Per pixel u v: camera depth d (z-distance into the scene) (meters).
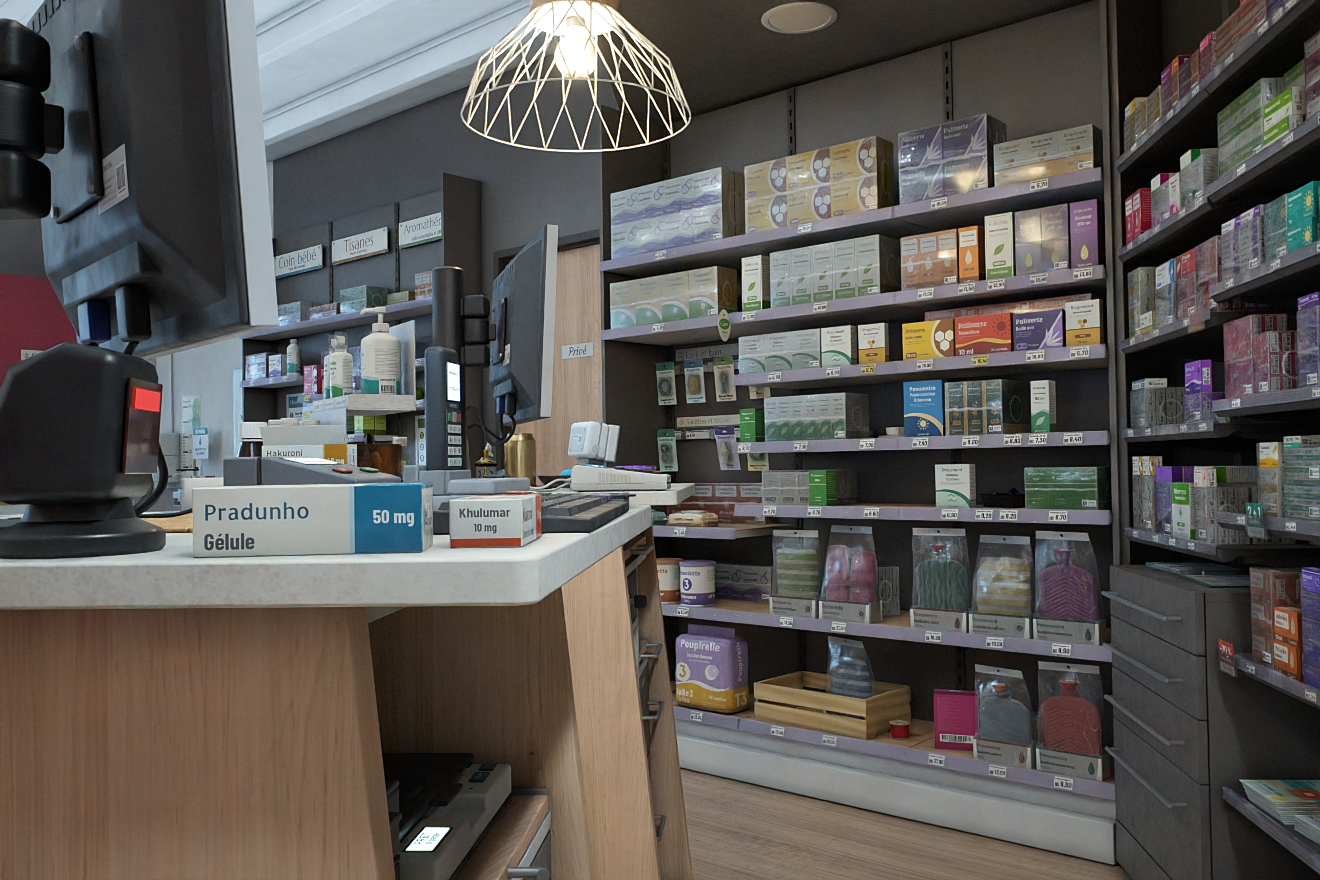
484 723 1.228
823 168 3.503
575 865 1.218
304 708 0.598
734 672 3.776
